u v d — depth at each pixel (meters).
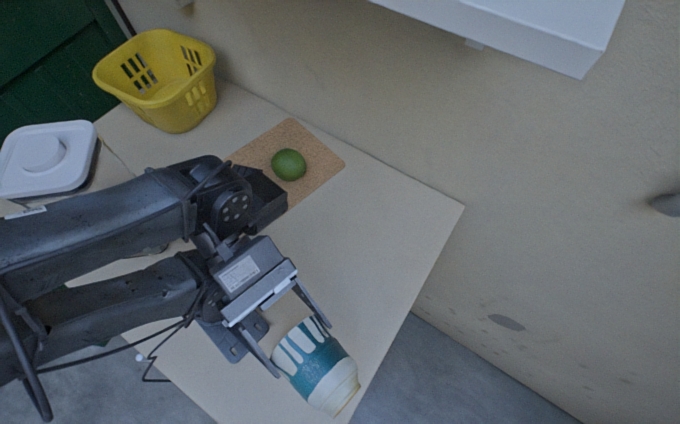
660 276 0.502
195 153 0.688
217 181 0.319
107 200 0.262
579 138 0.412
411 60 0.466
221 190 0.317
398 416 1.201
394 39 0.456
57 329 0.270
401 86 0.511
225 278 0.311
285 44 0.593
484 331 1.083
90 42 0.856
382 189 0.649
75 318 0.281
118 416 1.192
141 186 0.284
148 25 0.830
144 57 0.715
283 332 0.516
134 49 0.691
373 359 0.499
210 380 0.483
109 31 0.874
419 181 0.670
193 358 0.497
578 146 0.420
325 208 0.627
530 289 0.736
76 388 1.234
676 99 0.326
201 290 0.400
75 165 0.381
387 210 0.626
